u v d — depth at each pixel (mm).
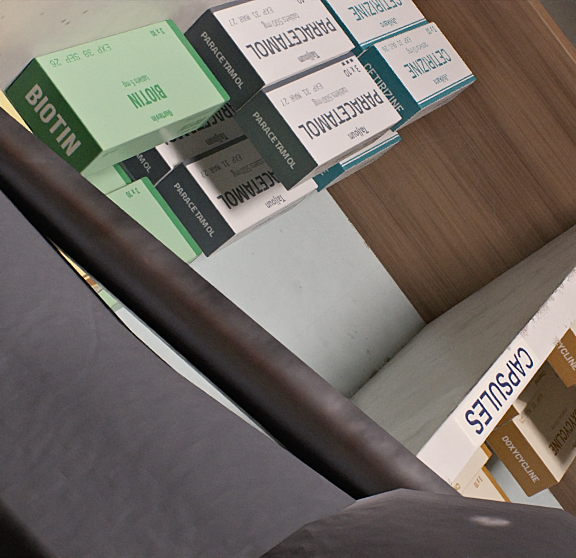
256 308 796
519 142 854
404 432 515
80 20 509
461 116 868
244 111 631
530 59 831
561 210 855
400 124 745
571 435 800
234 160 694
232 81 631
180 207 669
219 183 672
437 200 897
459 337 702
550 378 819
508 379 522
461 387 521
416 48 778
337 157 647
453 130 874
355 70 695
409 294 933
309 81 655
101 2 506
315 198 920
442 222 901
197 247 625
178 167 661
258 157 714
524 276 767
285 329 806
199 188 659
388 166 907
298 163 626
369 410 674
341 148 642
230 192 675
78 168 520
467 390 503
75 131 514
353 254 916
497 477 890
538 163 852
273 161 633
